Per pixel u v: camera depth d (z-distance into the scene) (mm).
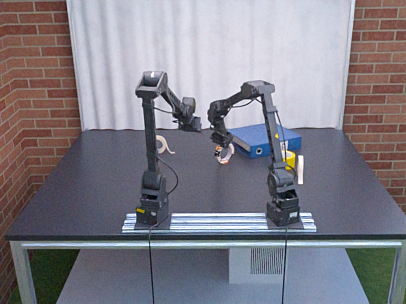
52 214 2000
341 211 1992
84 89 2883
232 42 2764
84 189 2212
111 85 2865
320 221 1919
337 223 1903
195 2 2686
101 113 2944
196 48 2786
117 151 2639
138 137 2839
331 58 2797
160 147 2686
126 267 2696
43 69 2915
